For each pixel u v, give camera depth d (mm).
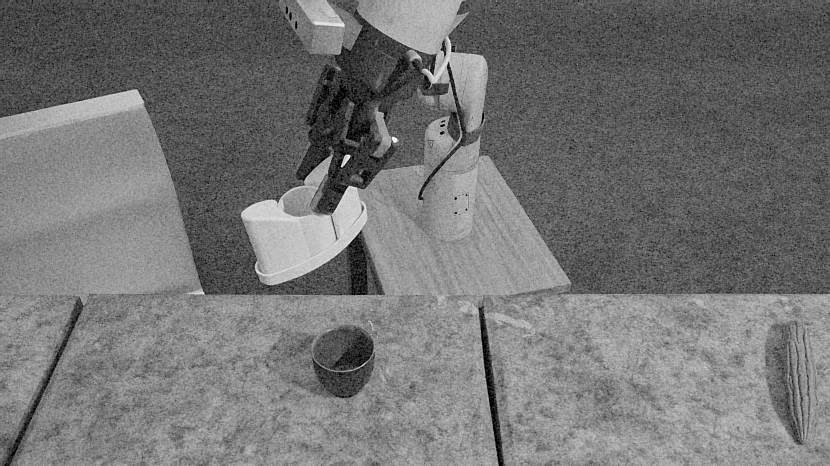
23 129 1948
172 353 927
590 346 953
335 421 852
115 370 904
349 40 579
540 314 997
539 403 880
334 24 531
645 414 870
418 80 605
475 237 1303
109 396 873
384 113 605
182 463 803
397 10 561
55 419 846
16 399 867
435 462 813
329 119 656
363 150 588
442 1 563
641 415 868
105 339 942
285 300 1004
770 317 1001
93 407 860
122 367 908
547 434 846
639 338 966
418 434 841
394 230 1313
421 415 862
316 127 663
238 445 823
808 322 996
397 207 1366
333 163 625
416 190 1410
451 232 1281
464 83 1103
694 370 925
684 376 916
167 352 928
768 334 977
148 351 928
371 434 839
